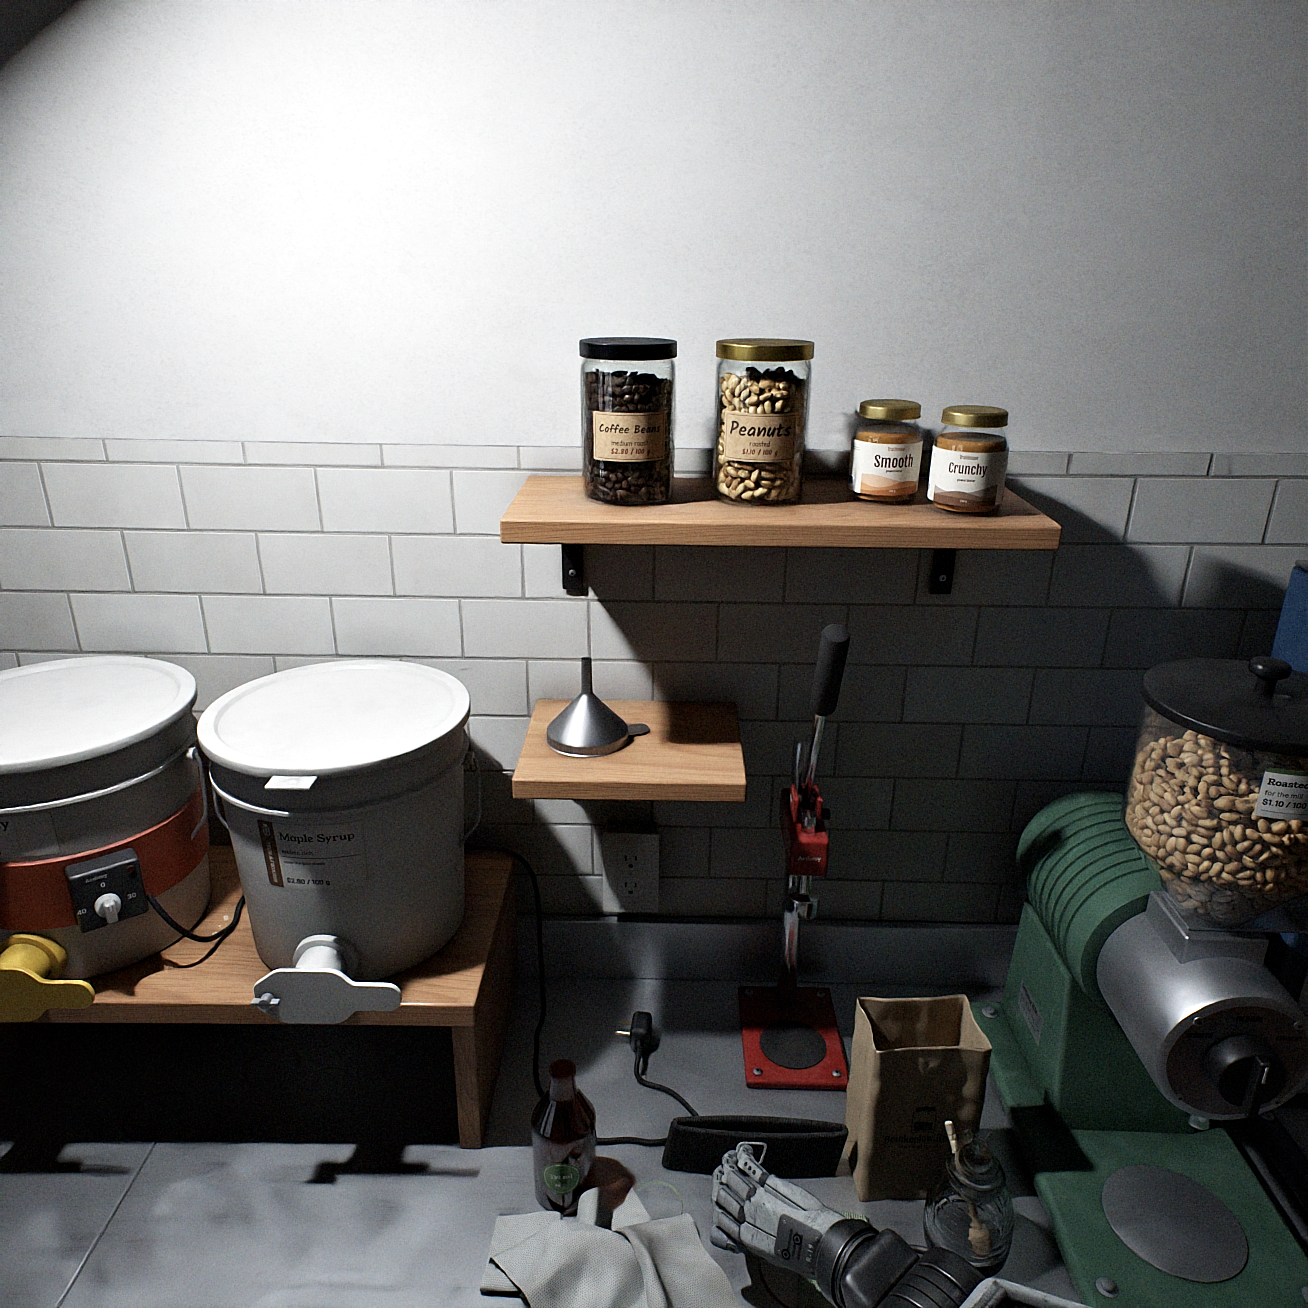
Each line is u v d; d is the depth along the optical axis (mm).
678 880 1305
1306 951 1050
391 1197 1035
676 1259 966
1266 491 1108
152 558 1155
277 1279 955
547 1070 1194
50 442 1108
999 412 921
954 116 991
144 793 1013
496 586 1161
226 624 1183
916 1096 993
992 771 1239
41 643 1196
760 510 967
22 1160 1078
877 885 1303
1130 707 1205
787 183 1014
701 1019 1275
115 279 1058
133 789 1001
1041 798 1252
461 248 1041
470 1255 977
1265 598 1152
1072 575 1146
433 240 1038
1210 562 1138
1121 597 1154
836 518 940
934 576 1141
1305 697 833
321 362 1085
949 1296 751
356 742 971
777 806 1262
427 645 1189
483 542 1142
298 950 999
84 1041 1236
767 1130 1061
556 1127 983
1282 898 820
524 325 1067
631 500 983
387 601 1170
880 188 1015
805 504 992
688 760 1066
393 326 1070
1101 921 985
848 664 1190
